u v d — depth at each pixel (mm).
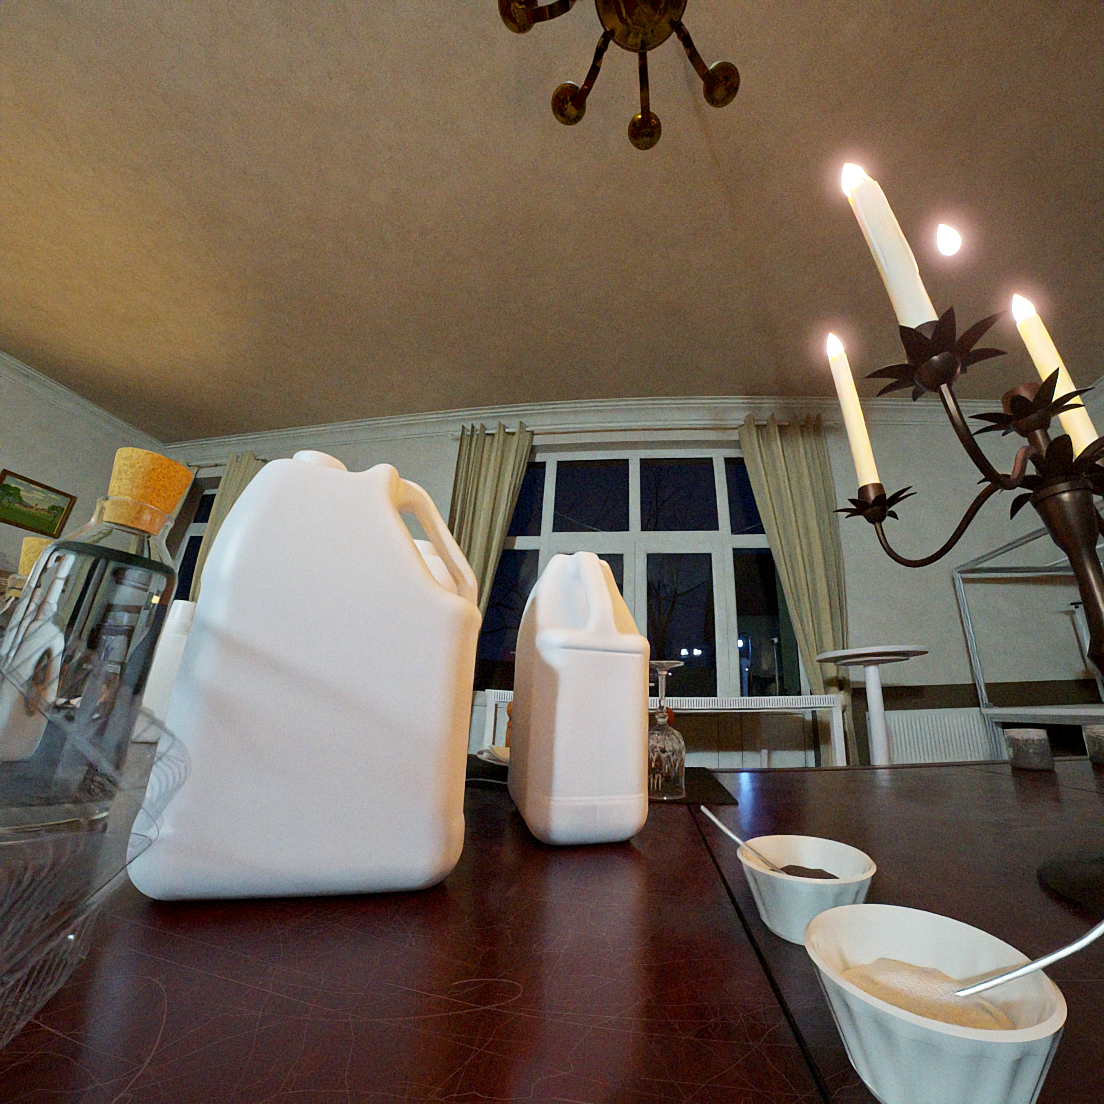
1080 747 2509
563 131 1887
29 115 1665
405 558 265
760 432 3717
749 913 215
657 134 1279
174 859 168
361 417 4231
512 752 438
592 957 175
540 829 317
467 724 266
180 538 4698
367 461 4270
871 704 1991
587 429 4008
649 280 2695
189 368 3473
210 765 185
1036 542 3047
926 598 3054
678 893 243
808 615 2955
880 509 409
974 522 3189
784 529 3342
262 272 2606
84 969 125
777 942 184
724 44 1524
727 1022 134
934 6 1316
